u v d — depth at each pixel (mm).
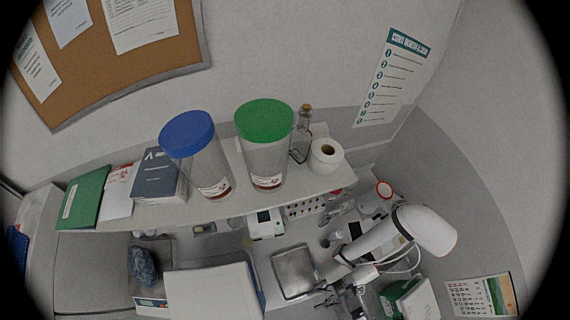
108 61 151
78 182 265
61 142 177
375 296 558
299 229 781
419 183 662
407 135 705
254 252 690
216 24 211
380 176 985
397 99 531
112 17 97
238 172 378
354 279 439
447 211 480
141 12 124
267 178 281
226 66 289
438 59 375
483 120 274
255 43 267
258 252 691
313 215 834
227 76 308
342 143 679
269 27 246
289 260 671
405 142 728
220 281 394
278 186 325
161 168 291
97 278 259
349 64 362
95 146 268
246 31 241
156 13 140
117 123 266
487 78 208
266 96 384
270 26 245
